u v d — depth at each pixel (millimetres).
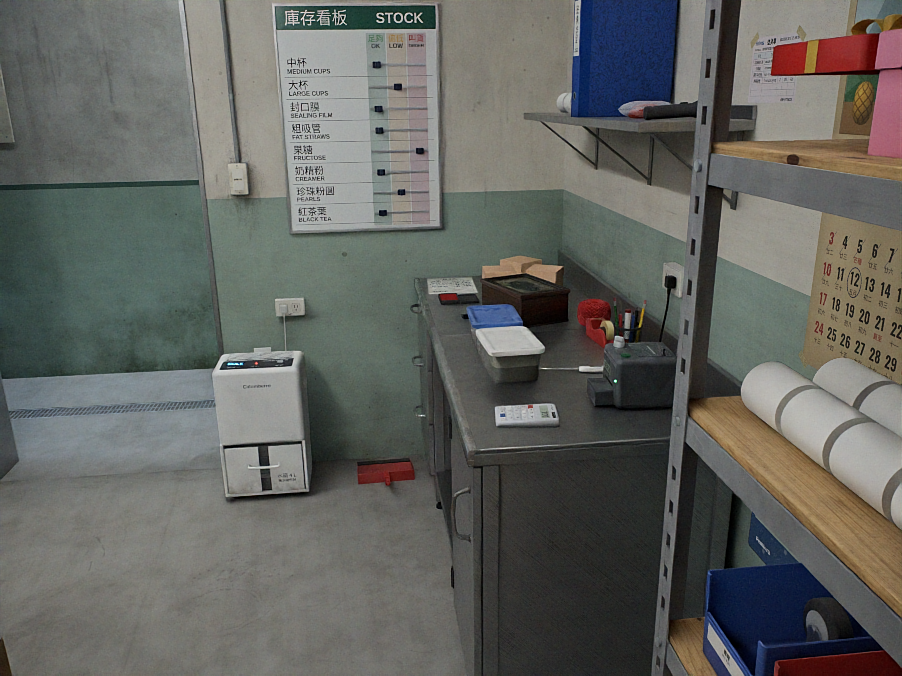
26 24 4069
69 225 4406
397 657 2270
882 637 603
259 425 3060
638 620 1863
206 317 4659
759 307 1670
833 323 1405
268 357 3122
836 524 694
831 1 1365
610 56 2007
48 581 2658
